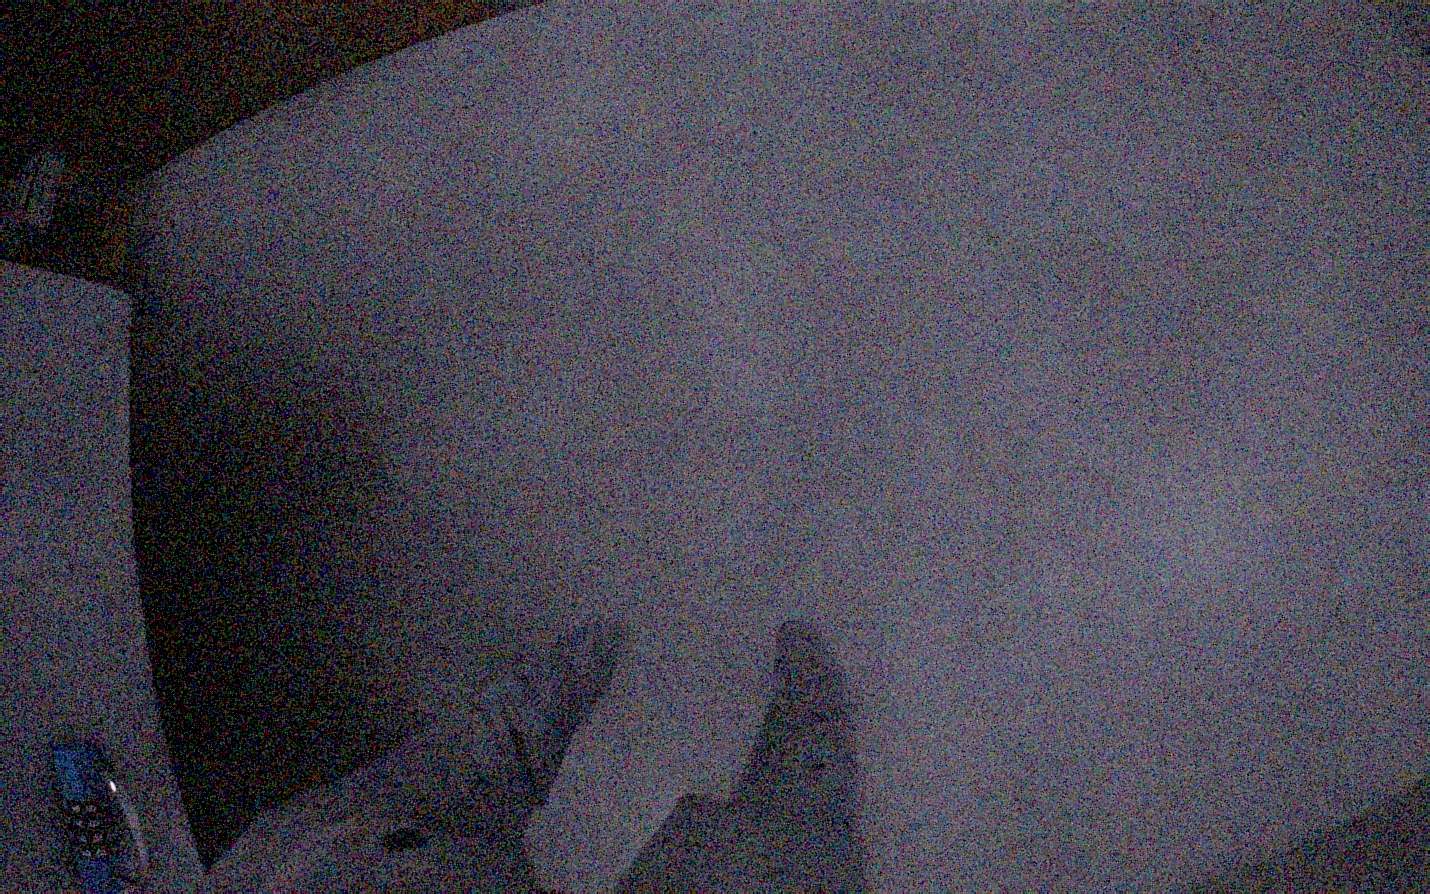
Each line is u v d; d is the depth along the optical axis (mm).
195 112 691
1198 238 485
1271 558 463
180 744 764
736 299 590
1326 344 444
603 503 615
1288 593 455
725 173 593
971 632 537
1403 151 384
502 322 641
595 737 614
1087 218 515
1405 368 407
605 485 614
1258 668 461
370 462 675
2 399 174
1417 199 383
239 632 725
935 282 549
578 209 625
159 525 766
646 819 601
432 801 66
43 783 164
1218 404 482
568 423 623
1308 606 447
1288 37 432
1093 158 511
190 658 751
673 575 599
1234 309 476
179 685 759
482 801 71
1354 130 413
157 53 540
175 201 778
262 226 726
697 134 600
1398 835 306
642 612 605
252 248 729
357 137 694
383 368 673
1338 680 428
